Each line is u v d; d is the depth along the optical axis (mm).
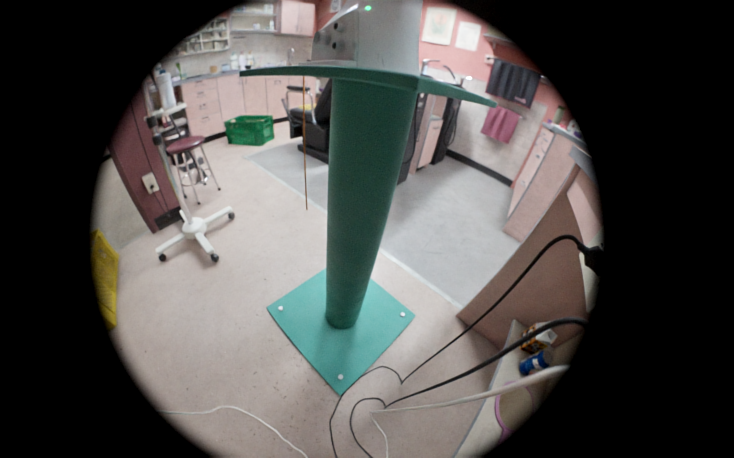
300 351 744
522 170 1888
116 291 764
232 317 817
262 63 2516
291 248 1144
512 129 1738
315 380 678
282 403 601
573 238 144
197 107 1954
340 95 274
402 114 279
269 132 2311
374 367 731
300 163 1927
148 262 944
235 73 2018
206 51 1801
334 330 822
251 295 909
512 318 675
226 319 805
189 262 993
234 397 584
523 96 1458
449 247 1255
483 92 1801
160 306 779
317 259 1104
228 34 1783
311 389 652
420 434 541
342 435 539
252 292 921
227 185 1577
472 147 2249
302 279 1005
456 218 1495
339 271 549
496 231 1434
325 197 1529
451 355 768
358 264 516
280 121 3042
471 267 1144
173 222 1200
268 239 1177
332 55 254
